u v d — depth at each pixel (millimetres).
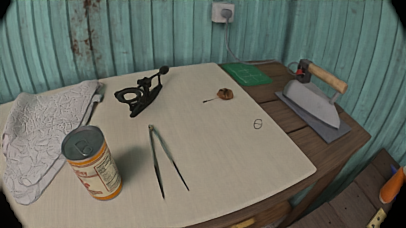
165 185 311
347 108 608
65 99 462
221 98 527
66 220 220
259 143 401
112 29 593
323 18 623
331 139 418
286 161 357
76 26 532
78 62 605
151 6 594
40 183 260
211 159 364
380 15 361
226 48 782
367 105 510
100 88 527
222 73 669
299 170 336
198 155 372
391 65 373
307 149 404
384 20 349
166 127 435
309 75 525
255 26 768
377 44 410
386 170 340
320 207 302
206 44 743
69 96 471
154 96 531
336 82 415
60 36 522
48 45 509
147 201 282
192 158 365
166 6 608
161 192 296
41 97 485
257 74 709
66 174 299
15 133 314
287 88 558
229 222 275
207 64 729
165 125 441
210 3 651
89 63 616
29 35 449
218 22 716
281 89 630
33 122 387
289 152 377
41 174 275
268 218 777
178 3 624
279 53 889
